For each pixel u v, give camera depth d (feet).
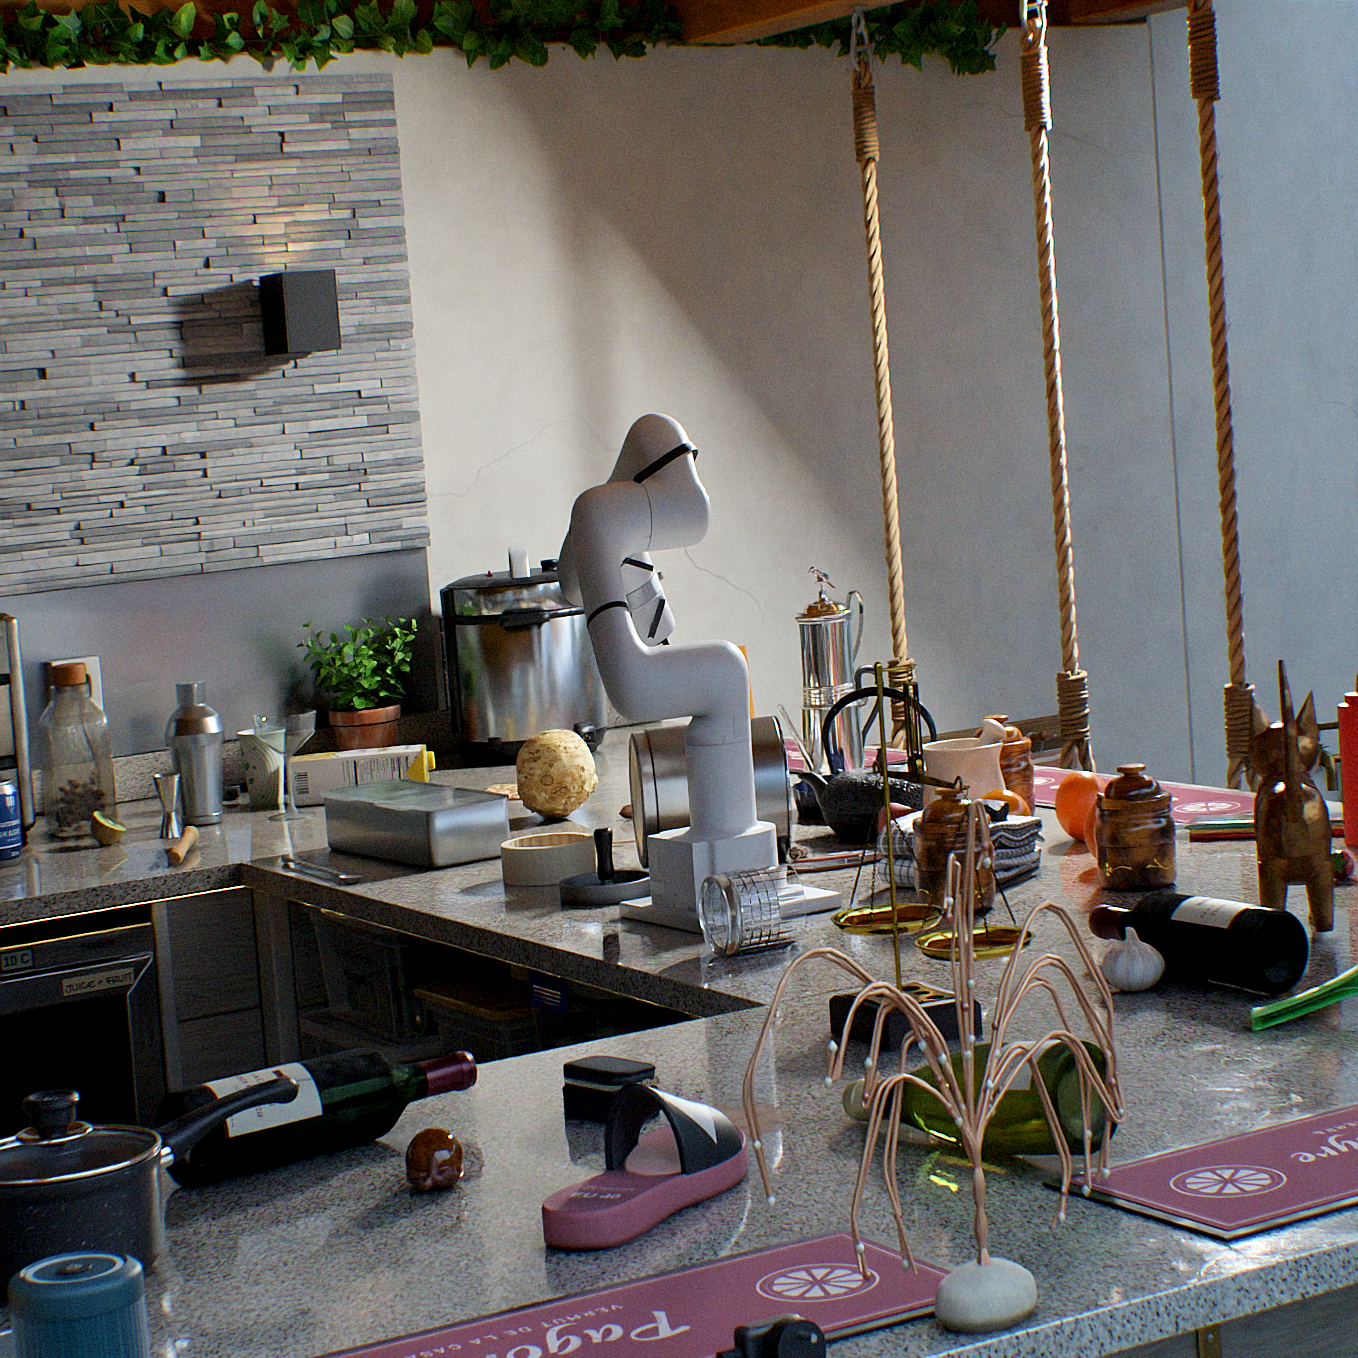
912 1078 6.813
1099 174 20.545
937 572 20.044
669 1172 8.092
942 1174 8.160
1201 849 12.759
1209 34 14.930
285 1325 7.347
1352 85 21.559
